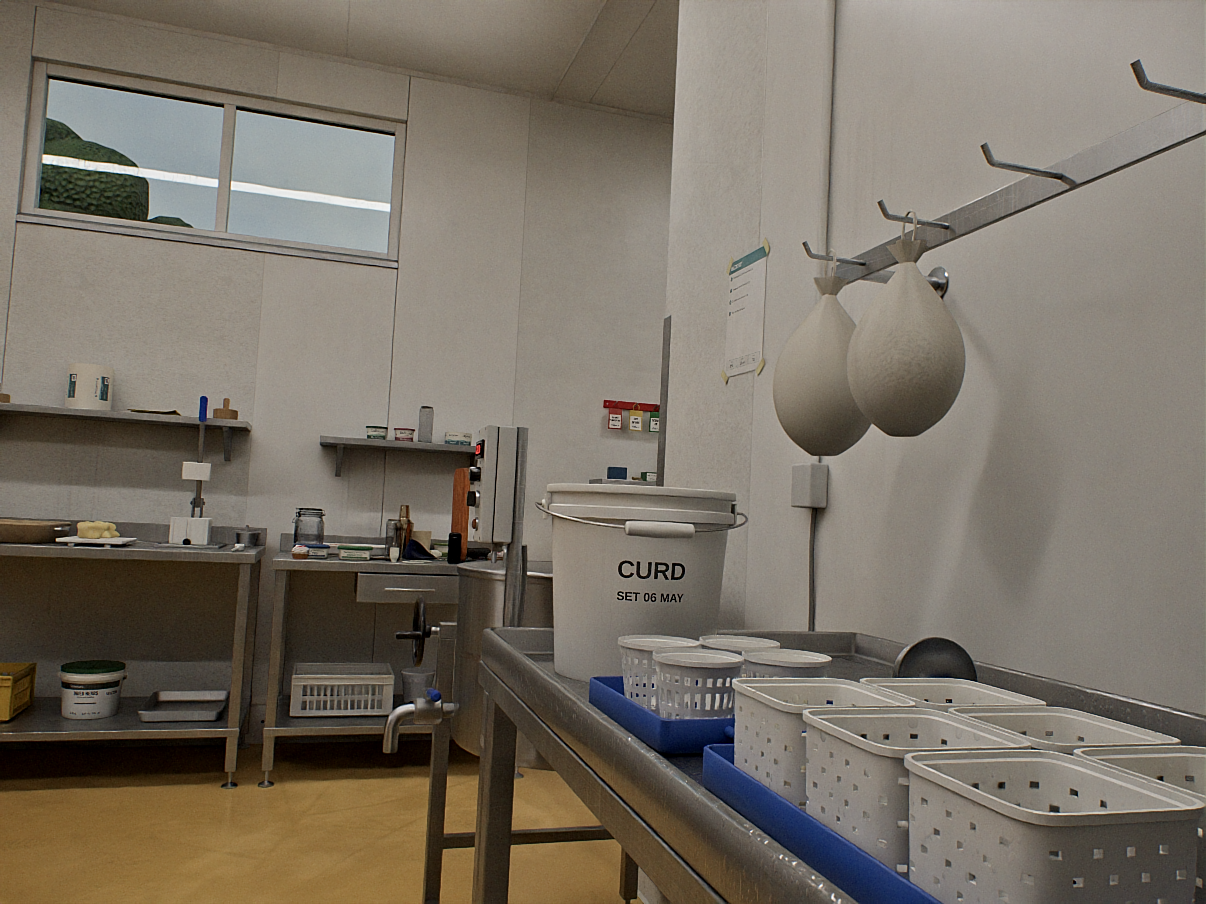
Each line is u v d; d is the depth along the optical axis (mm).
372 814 3192
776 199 2127
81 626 3889
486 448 1650
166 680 3976
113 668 3497
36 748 3796
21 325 3873
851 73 1844
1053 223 1294
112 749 3842
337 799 3336
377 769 3743
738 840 536
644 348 4699
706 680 879
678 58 2833
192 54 4121
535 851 2918
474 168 4479
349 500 4236
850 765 566
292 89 4242
